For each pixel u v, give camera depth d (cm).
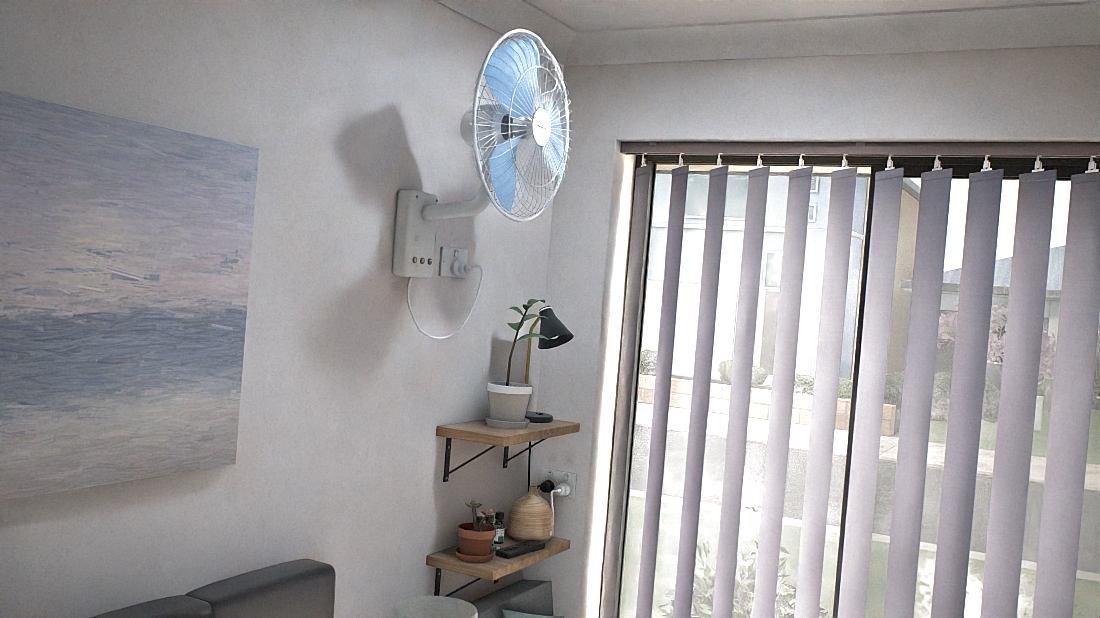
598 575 303.3
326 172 211.0
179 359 176.3
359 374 225.9
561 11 268.8
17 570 156.1
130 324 166.8
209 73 181.5
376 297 229.0
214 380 183.8
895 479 260.8
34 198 150.0
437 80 243.1
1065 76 235.1
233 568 196.5
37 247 151.0
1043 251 238.6
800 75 264.8
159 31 171.3
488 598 274.9
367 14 218.5
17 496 151.4
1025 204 245.8
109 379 164.0
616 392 304.3
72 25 157.0
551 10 268.6
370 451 231.6
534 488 279.4
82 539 165.9
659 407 288.6
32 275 150.7
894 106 253.3
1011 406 245.3
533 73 216.5
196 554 187.9
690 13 261.0
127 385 167.2
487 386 262.6
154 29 170.4
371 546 234.8
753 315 271.8
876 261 261.7
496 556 259.1
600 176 292.0
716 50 274.9
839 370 259.4
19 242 148.4
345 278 219.0
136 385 168.8
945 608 250.7
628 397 289.3
